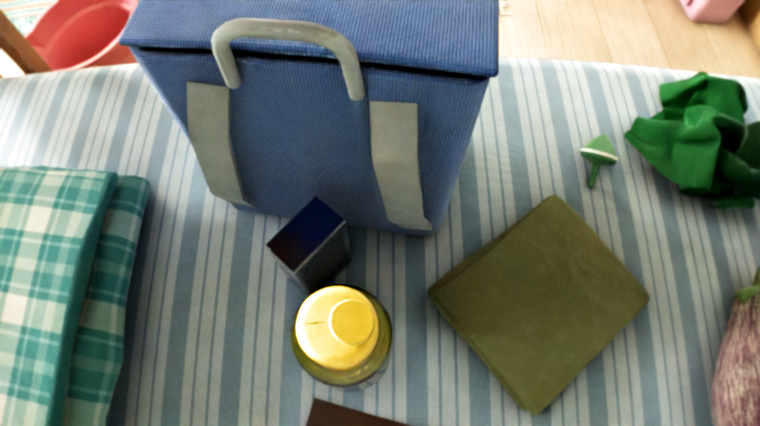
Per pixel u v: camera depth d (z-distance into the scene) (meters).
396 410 0.505
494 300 0.516
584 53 1.243
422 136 0.372
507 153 0.626
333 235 0.455
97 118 0.662
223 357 0.529
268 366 0.525
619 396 0.502
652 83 0.673
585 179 0.609
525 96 0.661
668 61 1.237
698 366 0.510
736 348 0.465
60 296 0.446
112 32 1.184
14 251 0.465
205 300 0.555
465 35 0.310
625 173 0.612
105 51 0.945
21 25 1.340
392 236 0.583
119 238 0.507
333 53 0.278
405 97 0.328
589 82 0.672
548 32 1.272
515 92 0.664
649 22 1.297
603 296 0.515
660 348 0.521
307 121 0.377
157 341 0.536
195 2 0.328
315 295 0.339
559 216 0.556
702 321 0.531
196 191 0.611
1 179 0.504
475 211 0.594
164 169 0.625
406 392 0.512
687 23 1.301
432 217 0.521
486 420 0.498
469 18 0.316
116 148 0.640
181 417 0.502
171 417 0.502
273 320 0.546
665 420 0.487
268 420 0.502
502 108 0.653
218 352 0.531
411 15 0.317
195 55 0.320
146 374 0.520
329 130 0.384
